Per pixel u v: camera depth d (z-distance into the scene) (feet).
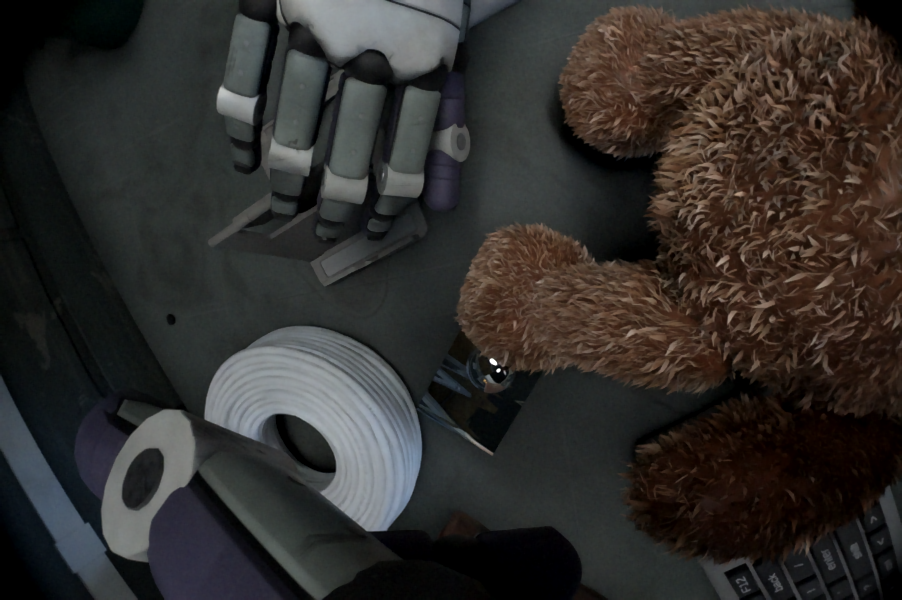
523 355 0.738
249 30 0.450
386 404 0.962
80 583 0.854
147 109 1.122
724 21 0.529
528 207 0.927
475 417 0.936
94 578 0.877
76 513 0.916
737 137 0.381
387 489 0.952
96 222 1.260
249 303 1.166
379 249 1.017
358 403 0.929
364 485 0.972
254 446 0.178
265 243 0.886
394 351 1.084
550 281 0.668
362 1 0.444
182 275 1.207
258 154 0.598
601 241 0.905
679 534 0.386
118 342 1.230
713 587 1.006
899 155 0.260
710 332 0.430
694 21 0.580
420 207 0.977
